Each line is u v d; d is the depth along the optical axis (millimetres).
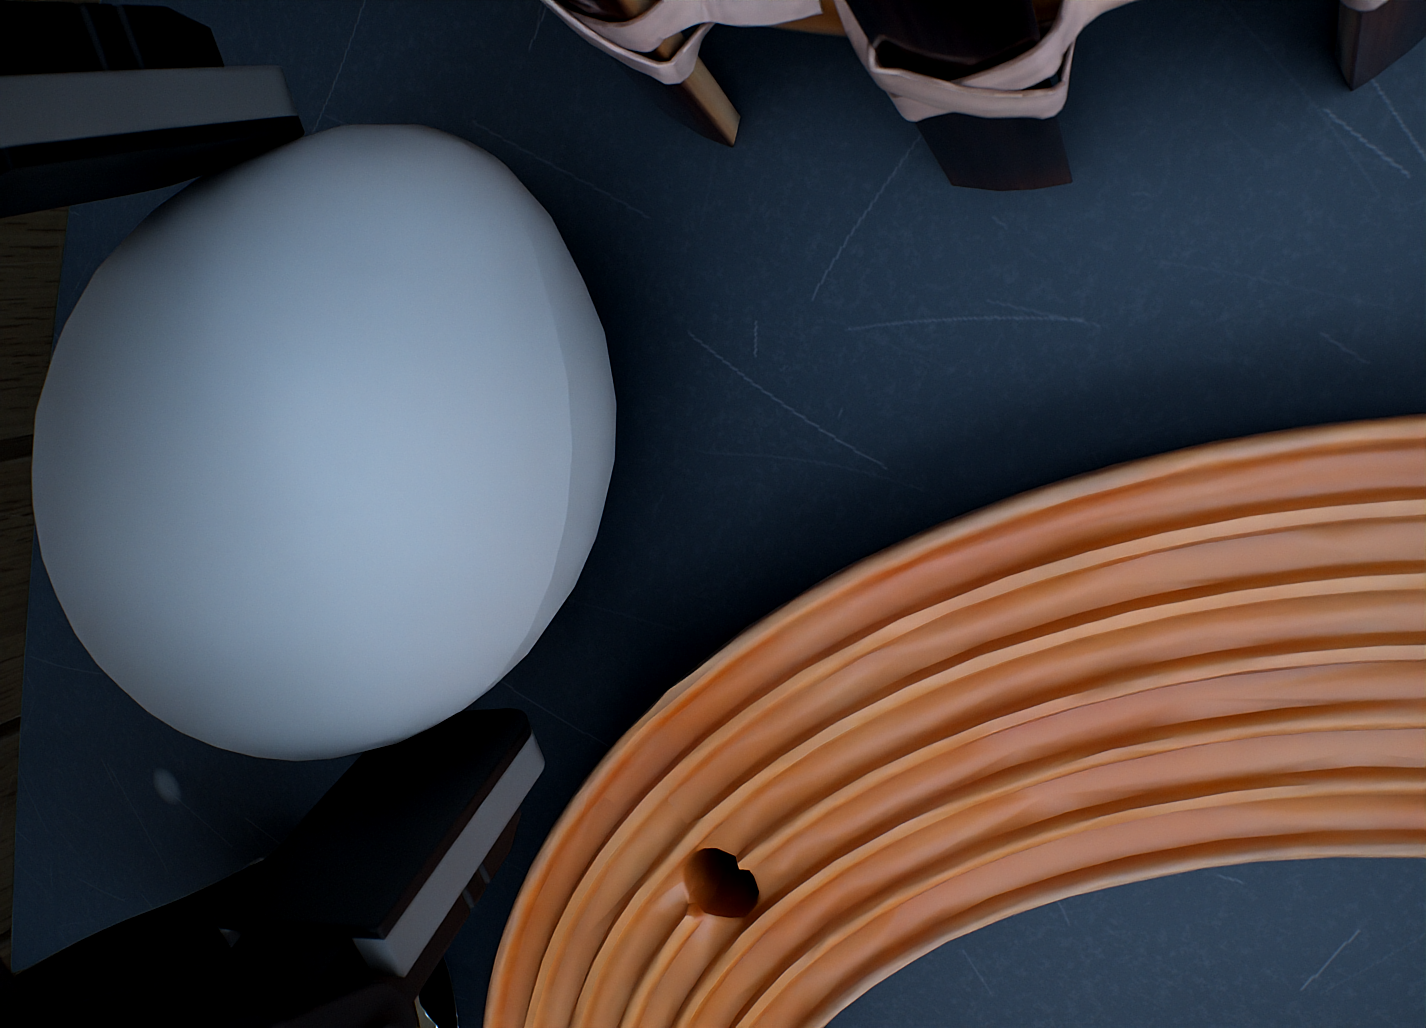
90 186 86
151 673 95
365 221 87
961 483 120
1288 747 94
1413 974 112
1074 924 128
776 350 125
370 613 91
